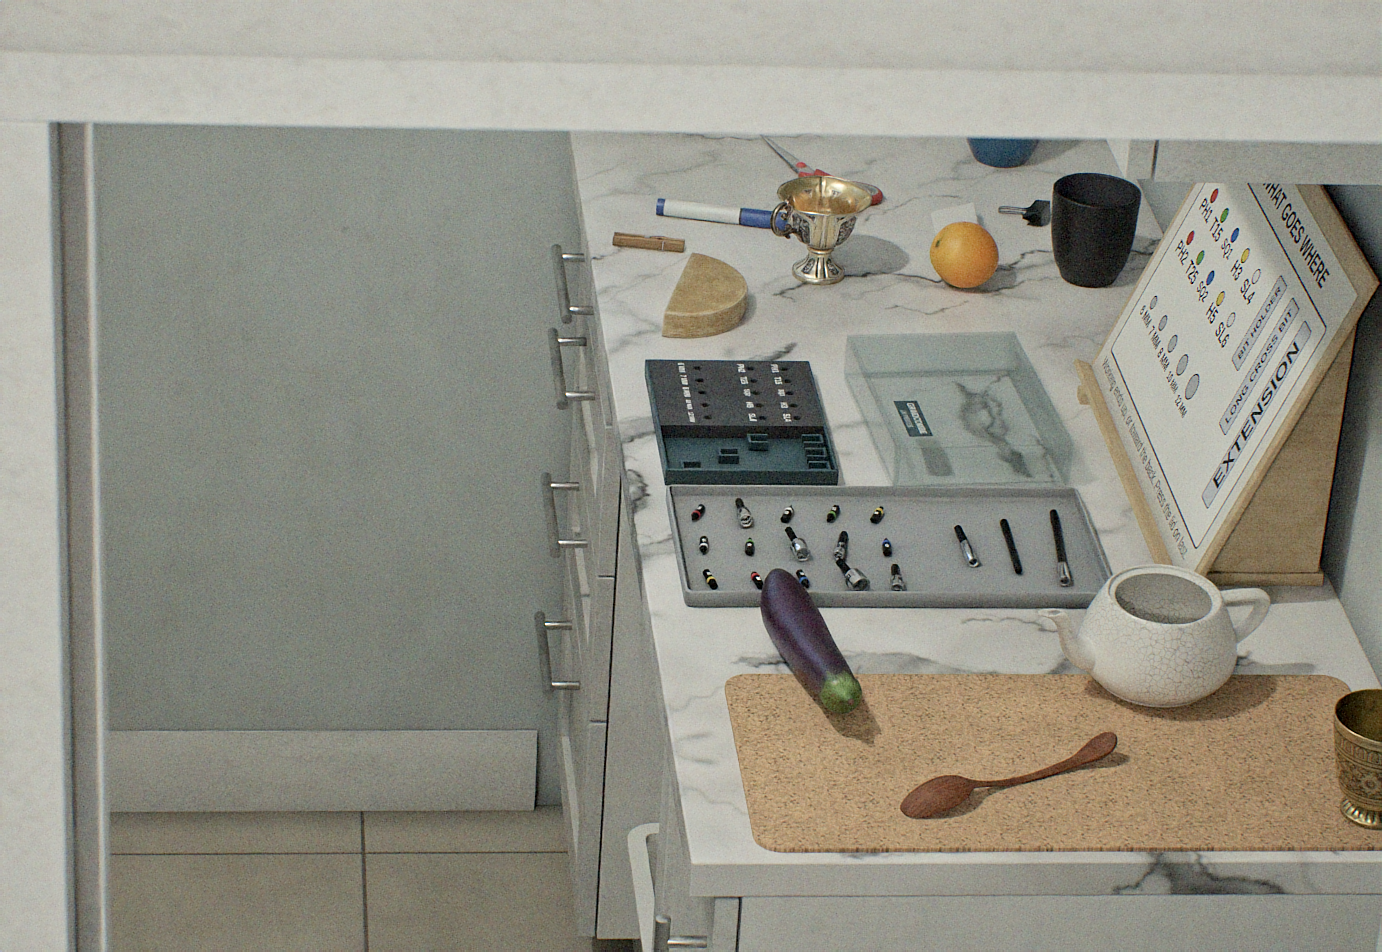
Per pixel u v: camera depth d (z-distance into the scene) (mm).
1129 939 2963
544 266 4259
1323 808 3003
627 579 3973
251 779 4526
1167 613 3198
